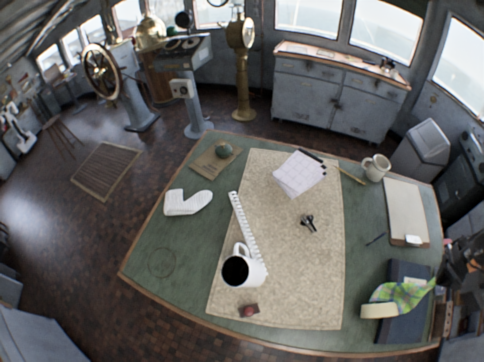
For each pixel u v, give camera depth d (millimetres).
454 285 173
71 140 2391
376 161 668
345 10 1312
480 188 828
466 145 946
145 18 1634
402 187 642
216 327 398
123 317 981
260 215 601
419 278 397
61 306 886
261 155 761
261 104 2559
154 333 942
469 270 141
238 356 879
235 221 590
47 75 1974
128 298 1085
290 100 1975
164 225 585
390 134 2120
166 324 998
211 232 572
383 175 638
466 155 955
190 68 1386
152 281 469
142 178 1802
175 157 1966
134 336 900
